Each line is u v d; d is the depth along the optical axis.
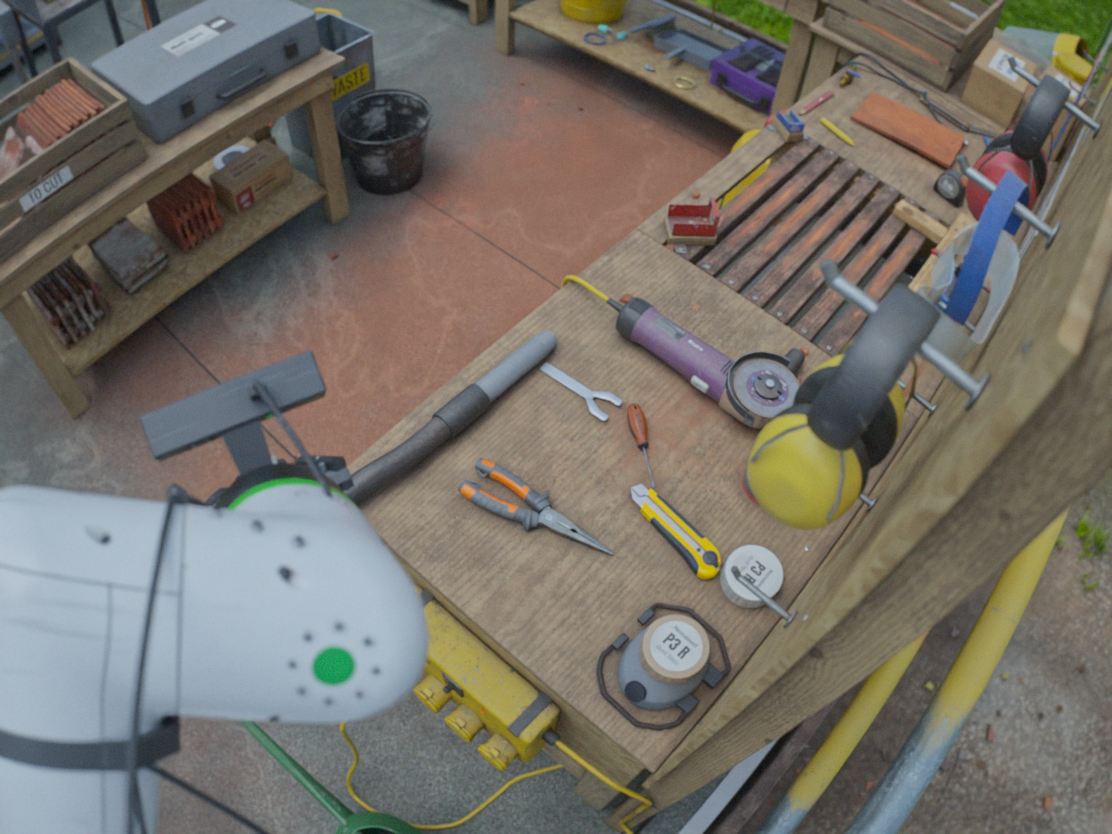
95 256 2.283
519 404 1.285
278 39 2.006
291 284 2.479
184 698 0.332
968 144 1.752
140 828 0.310
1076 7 10.003
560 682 1.047
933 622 0.427
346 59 2.495
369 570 0.372
